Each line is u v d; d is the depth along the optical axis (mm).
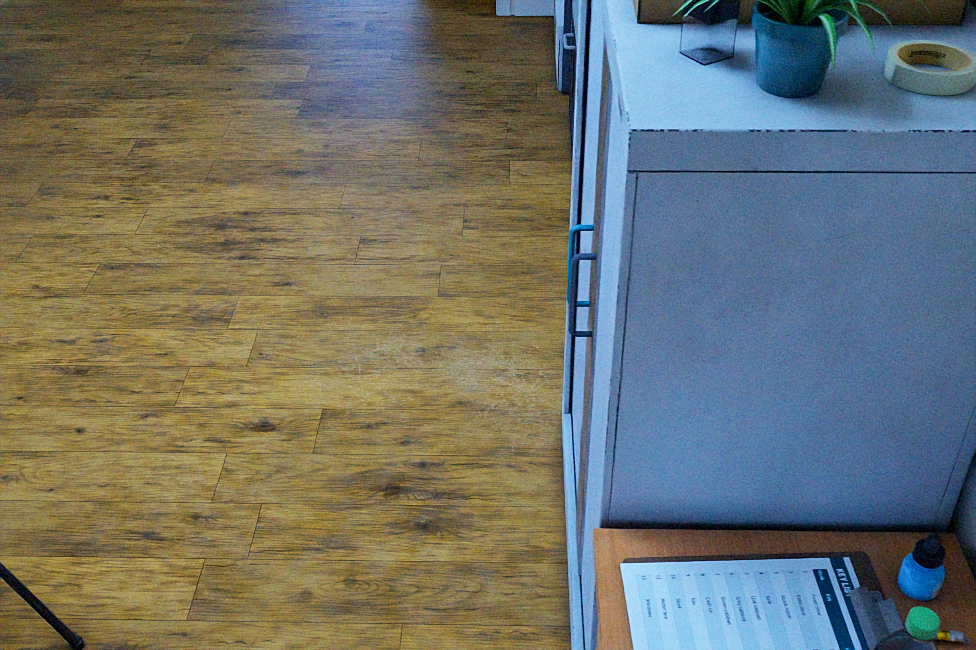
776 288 1220
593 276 1808
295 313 3075
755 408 1329
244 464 2585
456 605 2244
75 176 3732
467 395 2780
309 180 3693
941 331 1251
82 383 2834
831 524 1450
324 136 3955
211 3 5056
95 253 3337
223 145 3906
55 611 2241
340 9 4977
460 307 3090
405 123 4033
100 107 4169
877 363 1282
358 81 4338
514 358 2900
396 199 3584
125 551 2370
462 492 2503
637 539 1419
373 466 2575
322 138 3942
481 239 3380
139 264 3285
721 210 1161
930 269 1199
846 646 1278
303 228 3443
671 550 1403
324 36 4719
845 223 1167
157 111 4136
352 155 3834
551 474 2548
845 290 1219
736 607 1325
